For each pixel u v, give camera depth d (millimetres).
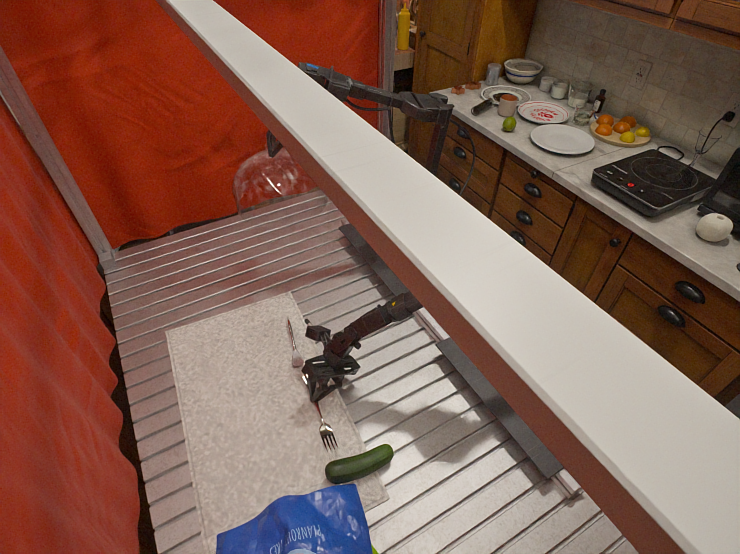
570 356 109
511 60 2390
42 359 725
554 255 1901
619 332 114
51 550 507
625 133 1851
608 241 1632
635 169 1611
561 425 99
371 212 153
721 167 1742
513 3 2182
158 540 816
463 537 831
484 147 2074
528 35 2353
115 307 1233
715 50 1637
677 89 1798
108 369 1022
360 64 1452
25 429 565
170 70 1178
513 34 2303
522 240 2040
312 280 1311
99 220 1334
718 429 95
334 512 813
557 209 1799
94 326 1054
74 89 1097
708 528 81
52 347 764
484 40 2240
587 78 2139
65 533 544
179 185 1403
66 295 952
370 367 1090
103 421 901
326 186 181
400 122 3236
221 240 1445
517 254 136
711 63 1662
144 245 1426
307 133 195
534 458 881
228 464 914
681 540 80
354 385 1054
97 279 1242
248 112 1370
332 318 1207
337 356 944
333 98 222
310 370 915
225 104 1313
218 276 1323
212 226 1499
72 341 898
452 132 2256
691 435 94
